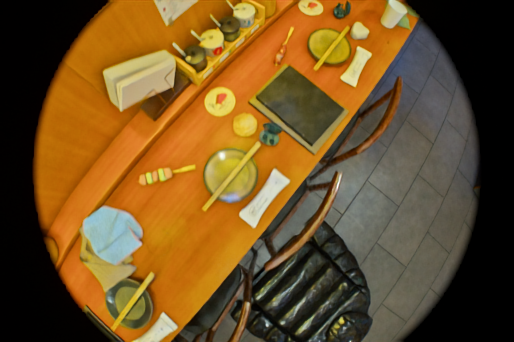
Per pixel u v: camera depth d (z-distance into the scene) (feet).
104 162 1.755
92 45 1.061
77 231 1.649
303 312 3.578
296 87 1.920
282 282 3.705
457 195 4.212
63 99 1.120
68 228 1.643
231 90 1.979
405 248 4.015
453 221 4.104
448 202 4.184
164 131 1.891
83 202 1.688
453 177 4.290
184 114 1.934
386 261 3.971
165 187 1.810
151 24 1.323
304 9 2.171
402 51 4.896
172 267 1.688
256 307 3.701
